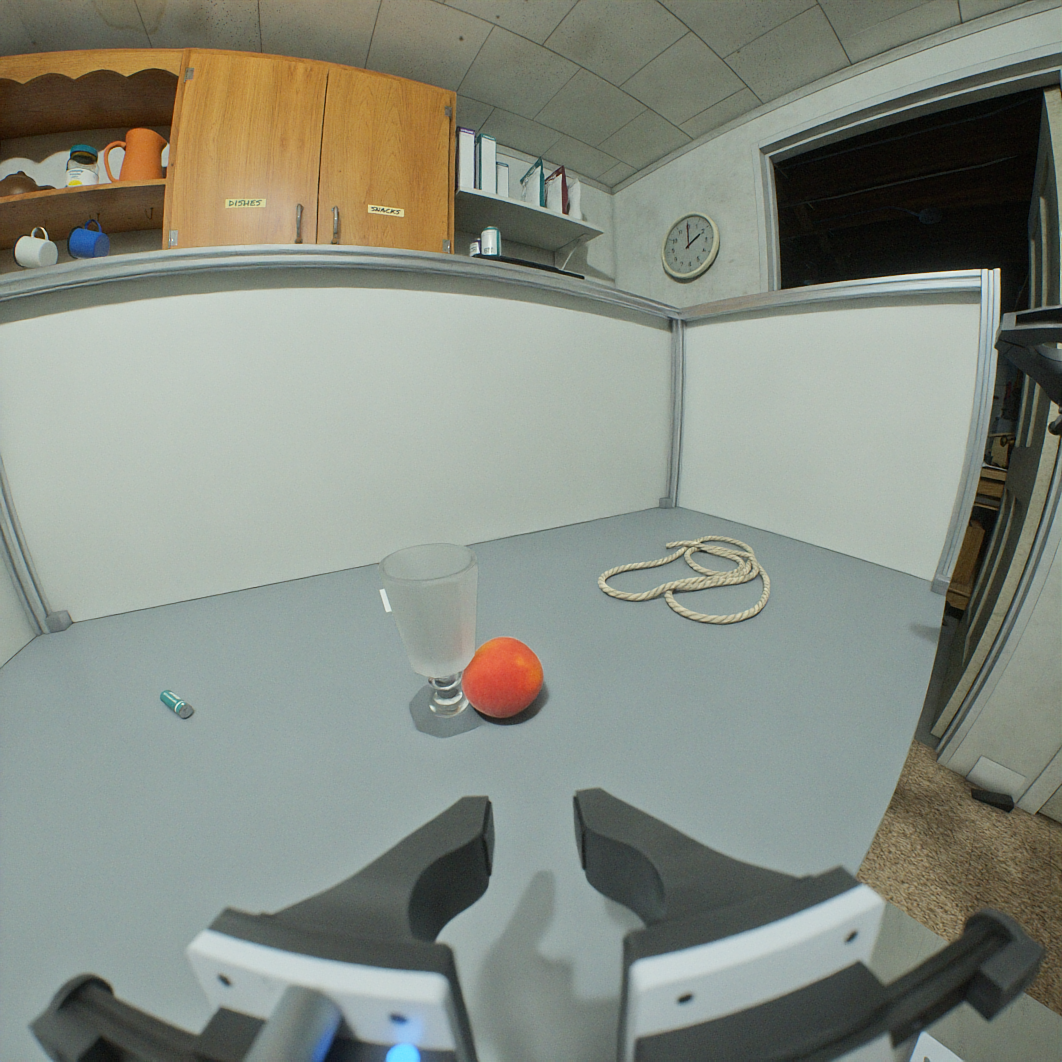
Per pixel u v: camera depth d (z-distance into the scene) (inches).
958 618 54.06
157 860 5.26
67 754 6.98
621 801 3.58
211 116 18.08
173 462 16.81
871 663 12.51
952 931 12.23
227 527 19.50
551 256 54.40
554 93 32.27
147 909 4.11
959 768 25.13
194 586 18.96
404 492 25.38
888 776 7.47
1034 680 19.27
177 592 18.38
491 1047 3.30
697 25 19.76
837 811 7.00
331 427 21.63
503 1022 3.73
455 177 36.37
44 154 14.44
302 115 22.34
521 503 30.67
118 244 23.77
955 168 30.62
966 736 24.96
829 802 7.32
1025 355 5.16
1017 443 33.59
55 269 9.39
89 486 14.10
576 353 29.60
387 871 2.43
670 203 47.25
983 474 43.14
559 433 30.82
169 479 16.88
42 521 12.65
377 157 27.75
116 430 14.43
